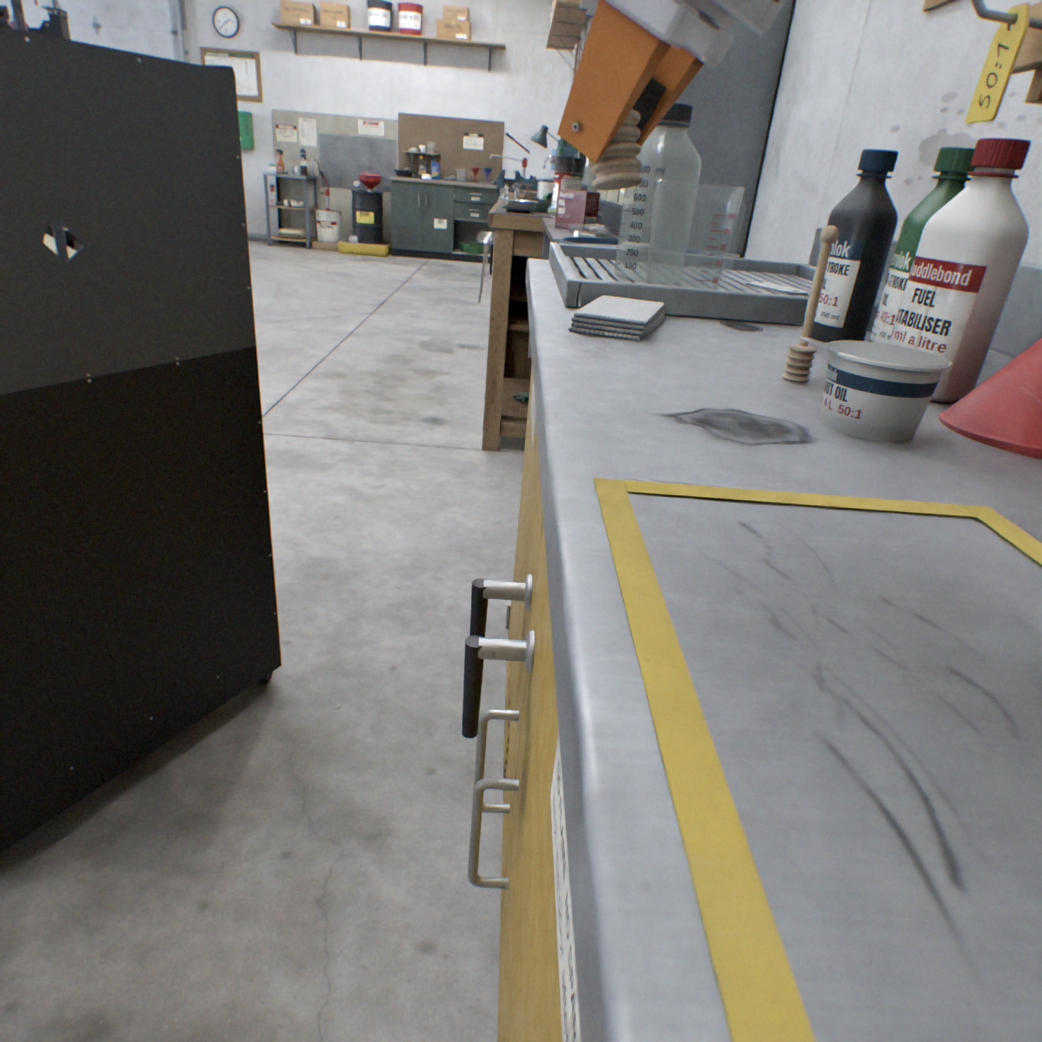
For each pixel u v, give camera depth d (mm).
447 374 4034
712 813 162
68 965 999
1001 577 281
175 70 990
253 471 1315
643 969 129
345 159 9038
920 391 419
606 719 189
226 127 1080
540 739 563
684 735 184
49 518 1009
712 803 164
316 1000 983
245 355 1227
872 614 248
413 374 3978
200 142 1050
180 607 1255
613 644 220
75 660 1106
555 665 254
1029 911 146
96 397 1020
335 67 8623
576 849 172
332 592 1912
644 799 165
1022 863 157
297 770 1348
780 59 1530
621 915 139
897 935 139
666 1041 119
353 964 1031
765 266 1202
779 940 135
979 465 404
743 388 523
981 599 264
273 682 1568
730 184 1635
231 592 1350
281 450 2803
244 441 1277
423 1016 975
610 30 256
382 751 1409
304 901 1112
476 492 2581
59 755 1128
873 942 138
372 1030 954
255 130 8915
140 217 1004
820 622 241
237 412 1246
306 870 1161
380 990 1001
